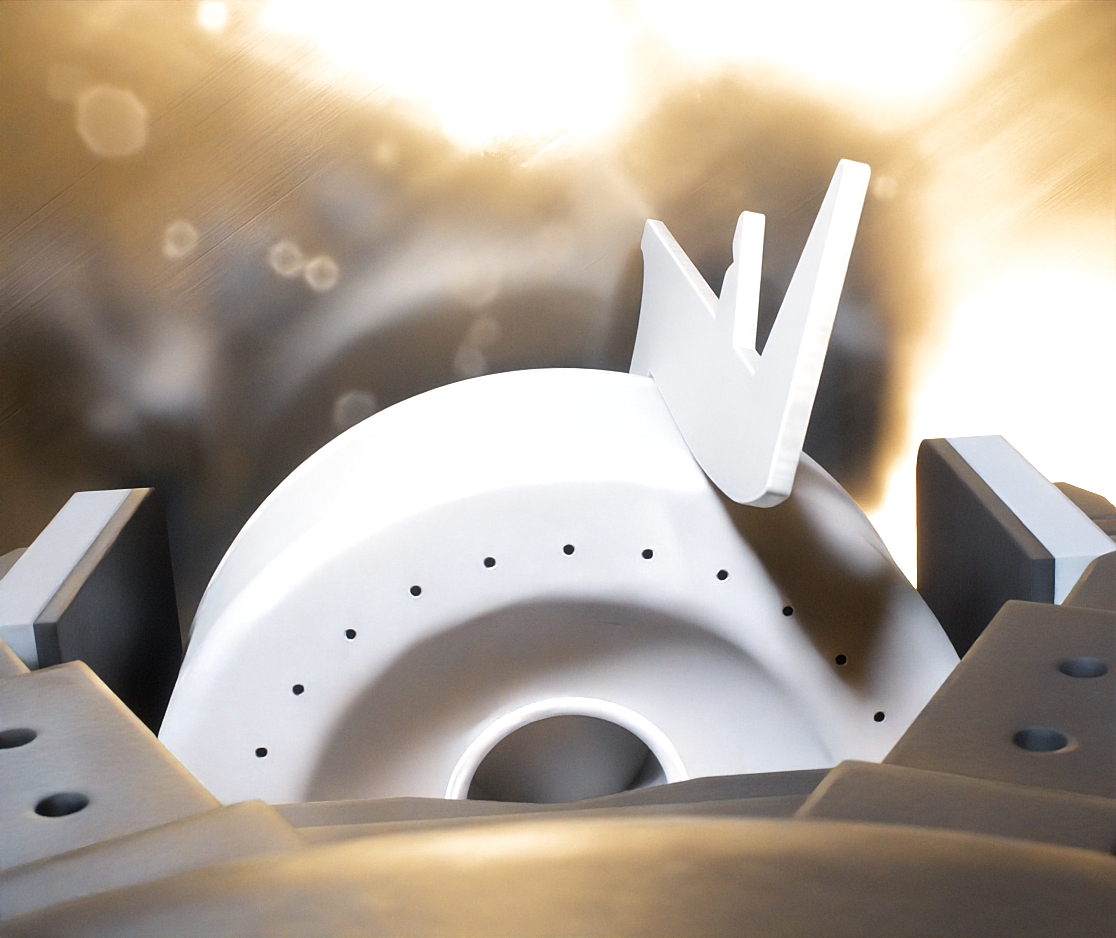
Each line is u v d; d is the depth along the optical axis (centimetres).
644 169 16.5
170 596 15.7
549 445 12.6
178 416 16.8
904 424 17.4
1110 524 14.1
